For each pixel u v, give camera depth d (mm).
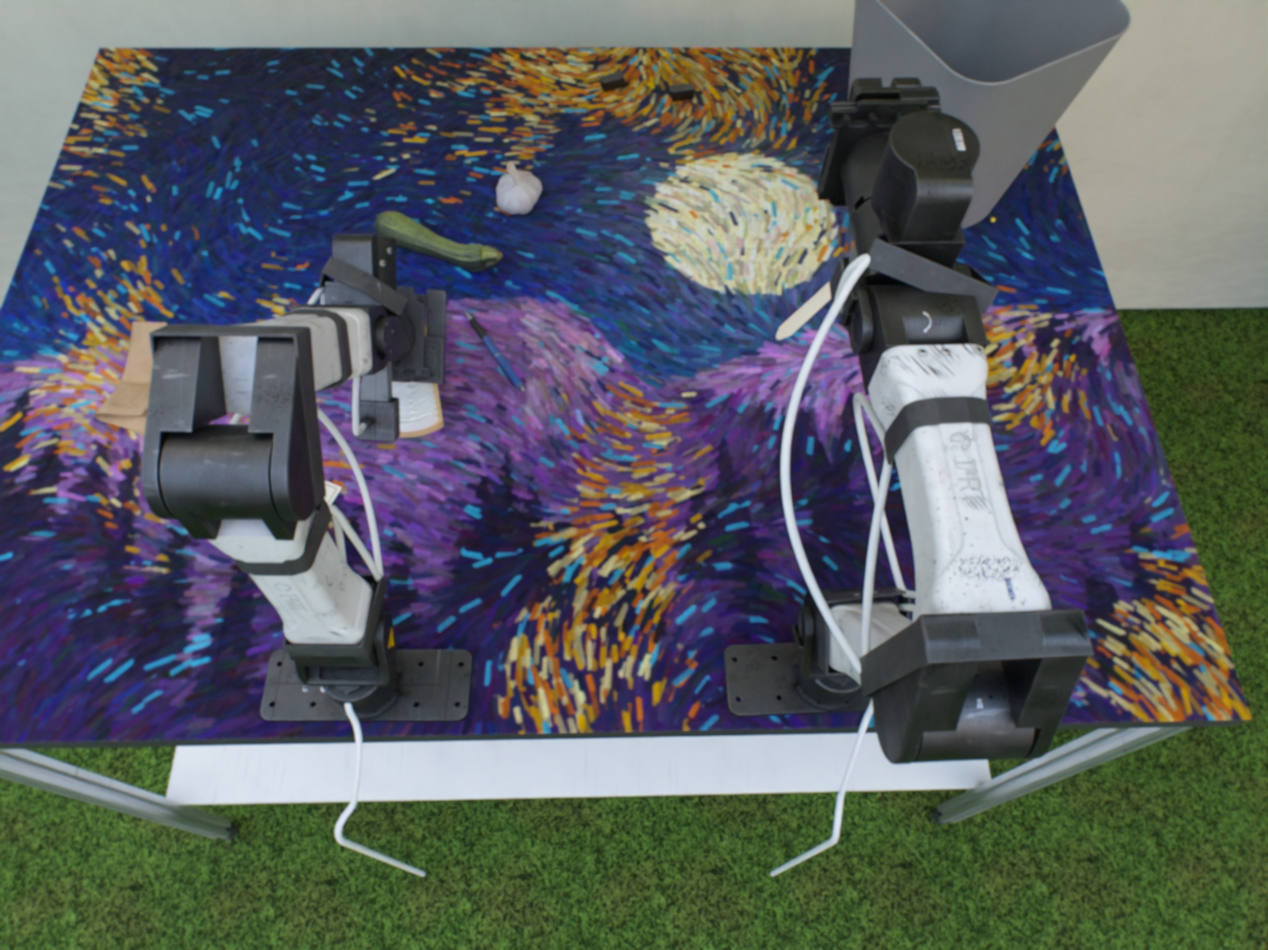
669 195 1216
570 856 1675
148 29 1520
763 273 1157
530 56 1339
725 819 1709
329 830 1688
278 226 1179
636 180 1227
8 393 1055
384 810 1706
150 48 1333
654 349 1099
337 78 1310
